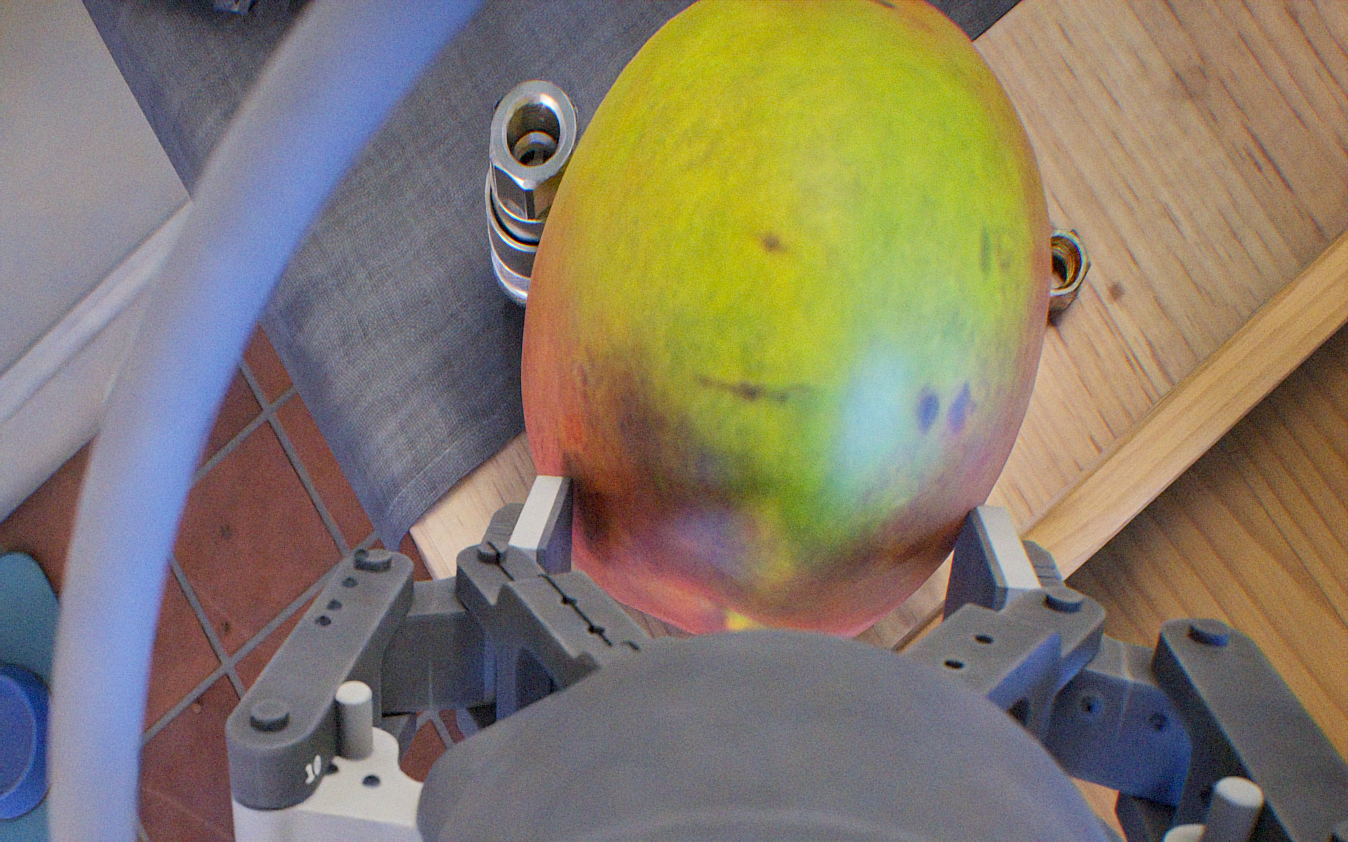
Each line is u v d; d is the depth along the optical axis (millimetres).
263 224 61
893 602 219
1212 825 136
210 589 1279
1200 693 152
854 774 88
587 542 239
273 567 1268
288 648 172
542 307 231
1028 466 293
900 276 174
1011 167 186
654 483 201
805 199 174
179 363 63
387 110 60
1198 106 289
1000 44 297
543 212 272
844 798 85
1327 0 285
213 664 1276
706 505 192
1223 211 287
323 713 156
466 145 318
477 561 194
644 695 104
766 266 176
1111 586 281
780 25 189
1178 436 231
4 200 982
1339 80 284
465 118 318
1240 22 288
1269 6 287
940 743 94
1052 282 293
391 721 198
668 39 209
